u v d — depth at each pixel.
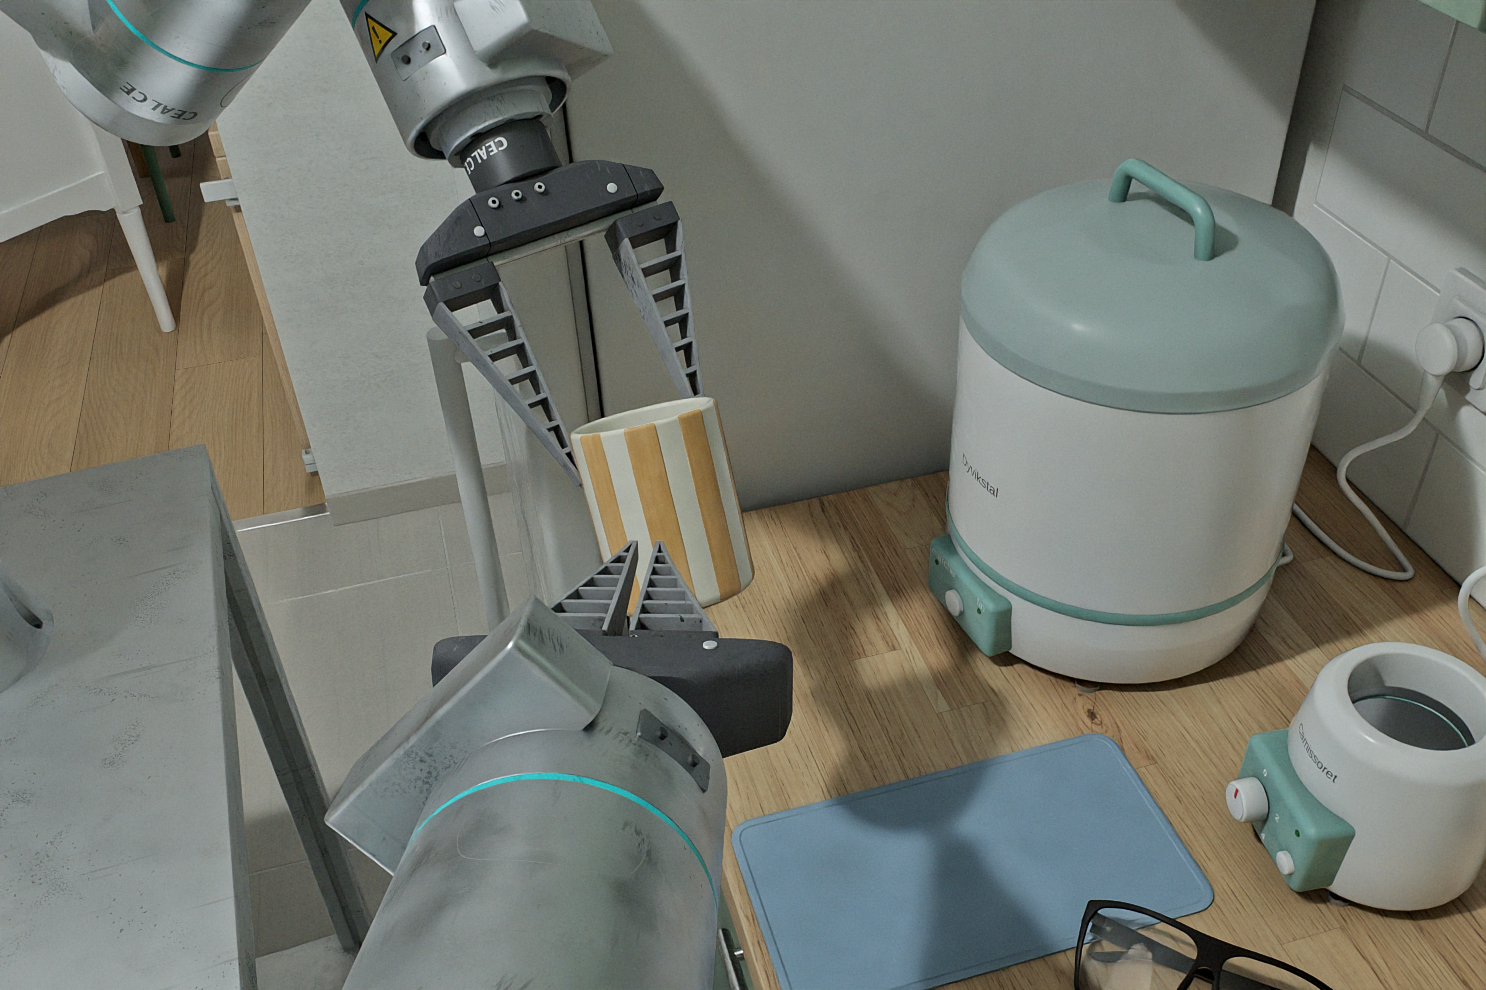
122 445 2.858
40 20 0.712
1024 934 0.830
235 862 0.910
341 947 1.719
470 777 0.405
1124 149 1.078
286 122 2.155
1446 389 1.029
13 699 1.029
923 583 1.084
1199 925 0.833
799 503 1.170
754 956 0.828
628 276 0.765
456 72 0.702
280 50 2.088
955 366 1.161
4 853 0.916
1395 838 0.790
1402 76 1.009
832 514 1.156
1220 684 0.988
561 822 0.373
